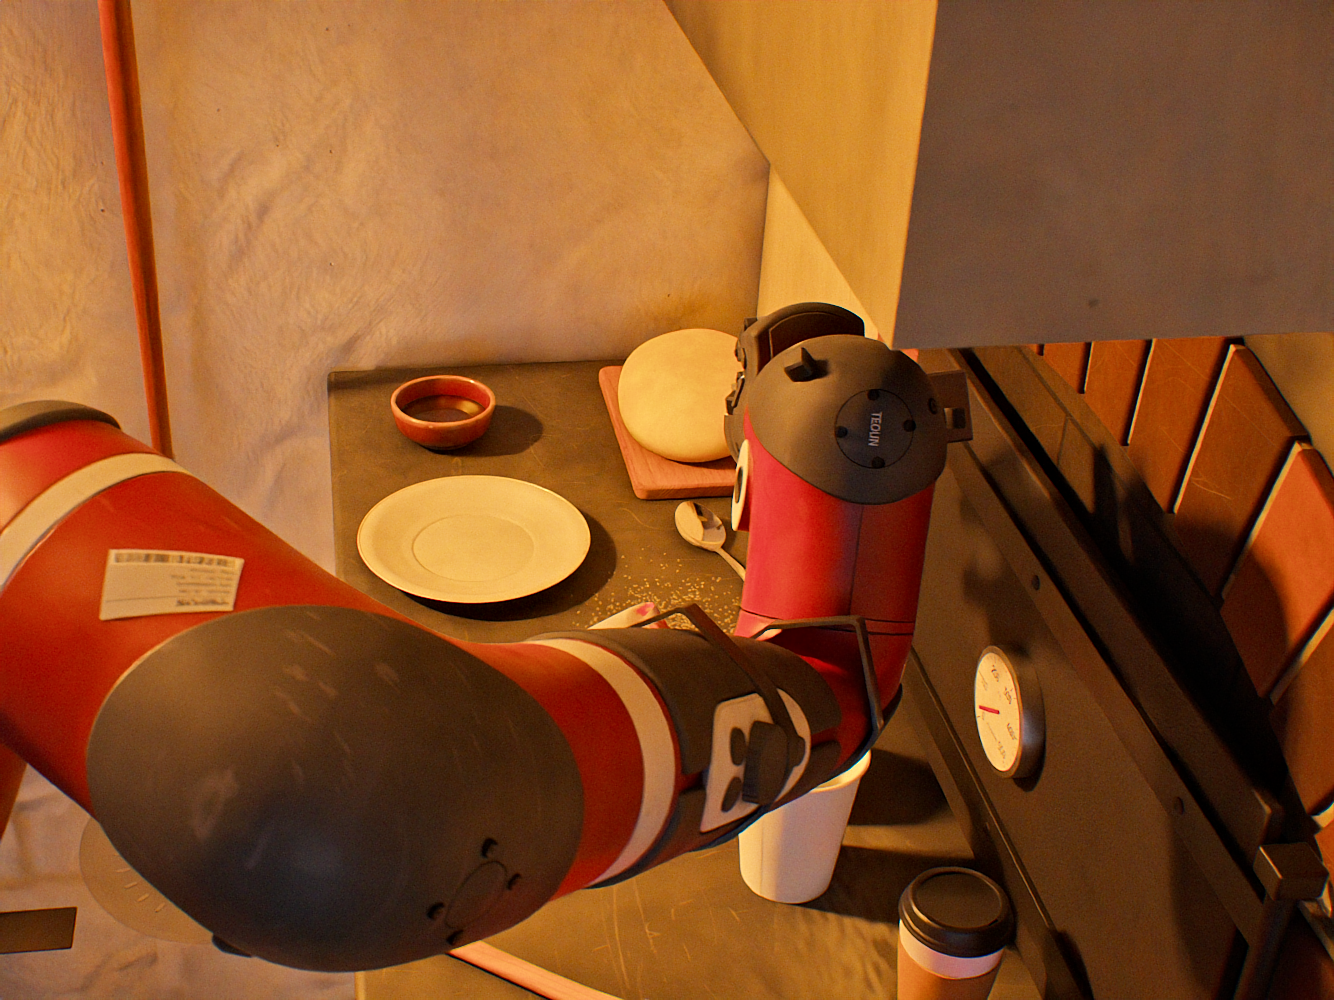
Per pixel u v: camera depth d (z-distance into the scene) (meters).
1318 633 0.806
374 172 1.731
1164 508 0.940
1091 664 0.995
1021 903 1.117
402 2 1.648
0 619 0.524
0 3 1.605
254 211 1.737
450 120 1.713
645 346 1.726
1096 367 1.013
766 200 1.798
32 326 1.772
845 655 0.829
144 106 1.670
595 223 1.788
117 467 0.551
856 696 0.813
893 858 1.222
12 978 2.220
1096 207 0.513
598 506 1.608
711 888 1.194
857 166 0.552
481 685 0.519
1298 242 0.527
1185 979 0.911
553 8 1.669
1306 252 0.529
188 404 1.838
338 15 1.647
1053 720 1.065
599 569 1.521
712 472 1.634
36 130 1.670
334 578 0.544
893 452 0.824
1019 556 1.092
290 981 2.281
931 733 1.273
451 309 1.818
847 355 0.838
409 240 1.773
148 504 0.538
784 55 0.631
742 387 0.985
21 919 2.054
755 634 0.826
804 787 0.754
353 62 1.672
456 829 0.488
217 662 0.492
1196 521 0.904
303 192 1.733
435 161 1.733
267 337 1.809
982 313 0.526
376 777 0.476
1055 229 0.515
